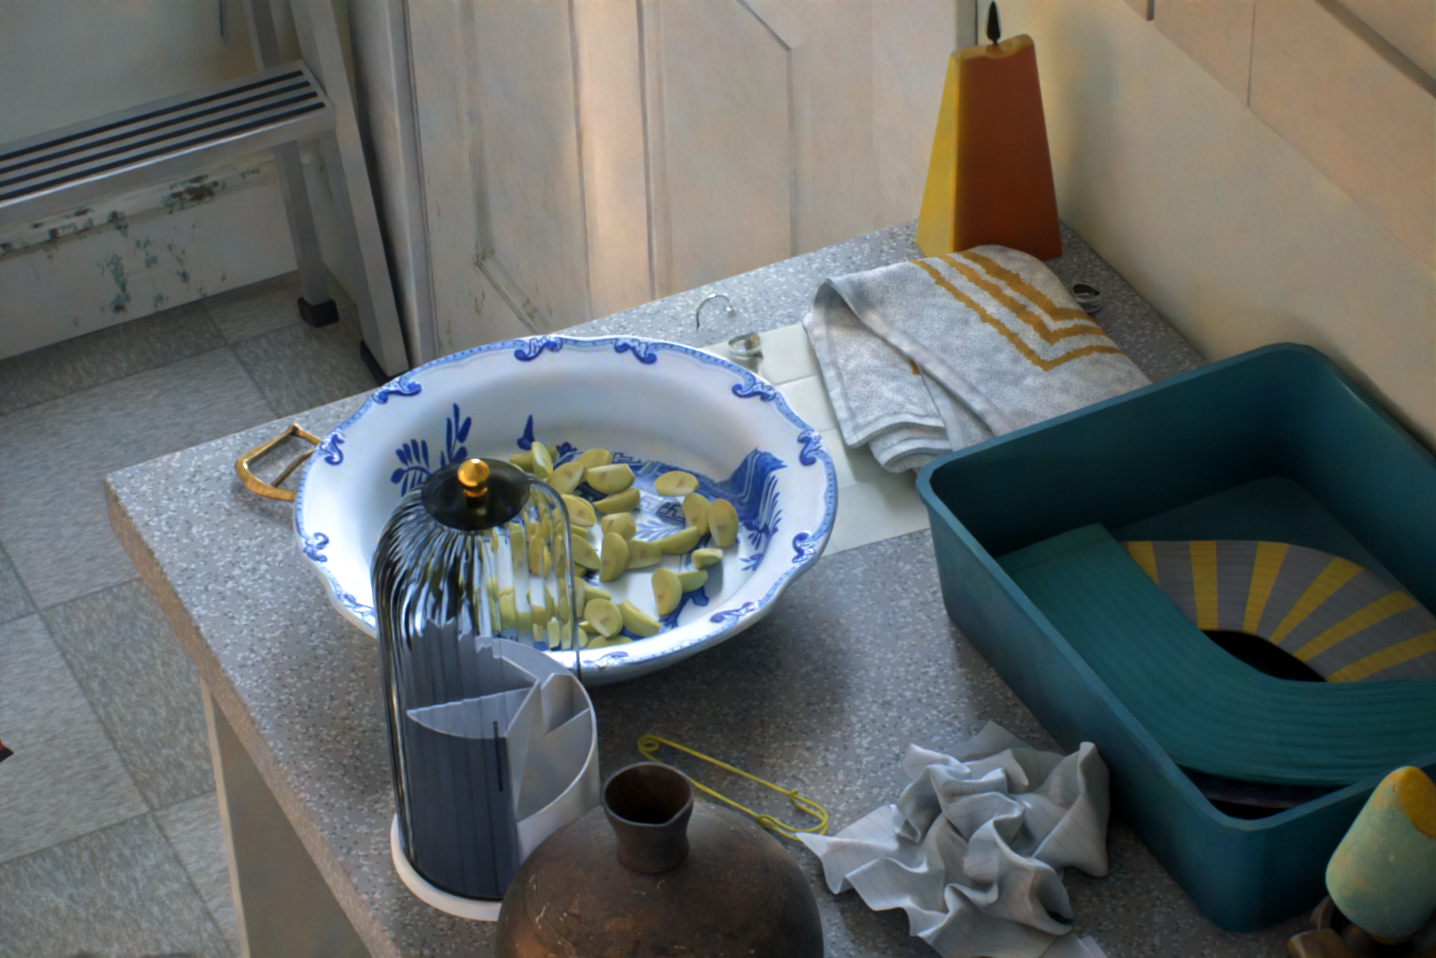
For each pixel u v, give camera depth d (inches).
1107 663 78.97
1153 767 74.21
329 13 139.95
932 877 75.07
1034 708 79.29
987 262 90.42
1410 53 54.18
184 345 151.42
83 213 149.37
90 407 148.38
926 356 87.91
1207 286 88.51
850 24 102.36
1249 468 85.06
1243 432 84.45
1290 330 85.56
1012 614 78.23
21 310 150.16
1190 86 86.30
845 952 74.57
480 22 130.72
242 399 148.52
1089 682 75.29
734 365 85.82
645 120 119.08
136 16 145.82
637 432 86.45
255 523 85.52
